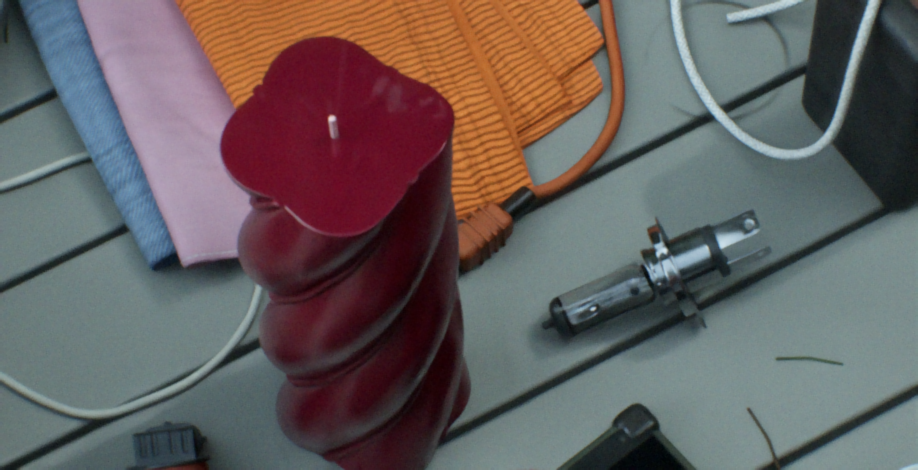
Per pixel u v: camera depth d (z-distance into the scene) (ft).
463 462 3.370
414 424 3.264
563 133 3.594
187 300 3.490
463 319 3.231
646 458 3.323
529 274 3.496
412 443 3.289
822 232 3.513
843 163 3.561
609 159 3.574
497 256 3.509
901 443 3.367
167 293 3.496
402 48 3.584
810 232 3.514
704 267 3.374
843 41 3.346
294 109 2.853
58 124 3.624
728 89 3.619
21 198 3.571
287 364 3.105
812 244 3.510
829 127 3.360
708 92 3.603
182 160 3.494
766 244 3.507
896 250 3.496
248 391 3.427
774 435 3.376
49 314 3.486
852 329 3.443
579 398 3.408
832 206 3.531
